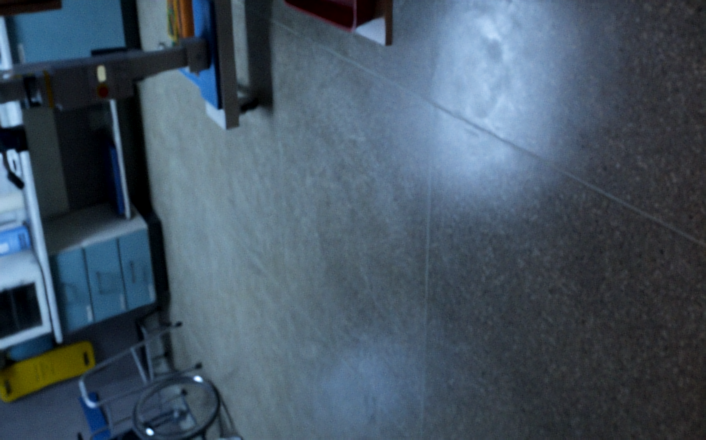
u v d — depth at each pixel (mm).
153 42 4700
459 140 2104
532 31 1768
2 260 5192
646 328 1641
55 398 5997
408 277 2501
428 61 2159
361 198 2683
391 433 2843
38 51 4575
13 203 4970
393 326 2661
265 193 3509
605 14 1571
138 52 3087
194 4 3178
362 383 2984
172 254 5367
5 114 5107
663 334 1603
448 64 2079
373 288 2739
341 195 2818
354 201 2735
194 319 5176
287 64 3011
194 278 4958
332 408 3308
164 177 5130
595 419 1841
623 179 1616
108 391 6152
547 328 1931
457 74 2052
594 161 1678
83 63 2808
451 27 2035
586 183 1713
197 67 3133
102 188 5675
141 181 5786
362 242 2743
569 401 1912
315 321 3282
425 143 2256
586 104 1666
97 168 5605
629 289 1662
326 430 3422
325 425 3421
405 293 2540
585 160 1701
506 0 1825
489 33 1904
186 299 5265
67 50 4668
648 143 1540
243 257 3978
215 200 4214
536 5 1740
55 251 5064
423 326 2478
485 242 2091
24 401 5856
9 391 5745
